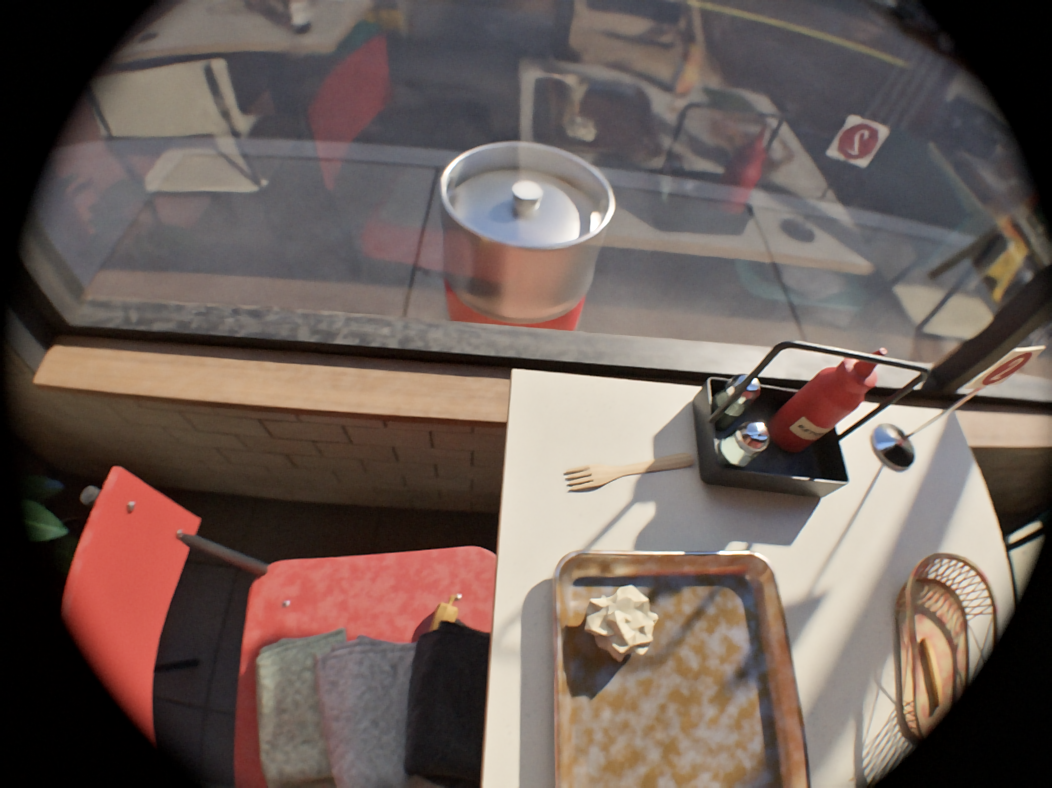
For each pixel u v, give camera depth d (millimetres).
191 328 734
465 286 1107
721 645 442
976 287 2133
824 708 414
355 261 1675
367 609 670
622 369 807
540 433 553
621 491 524
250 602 650
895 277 2052
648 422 579
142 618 433
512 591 452
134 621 419
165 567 476
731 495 537
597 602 427
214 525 1113
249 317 760
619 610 417
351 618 660
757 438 479
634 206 2065
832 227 2202
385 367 769
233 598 1027
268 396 713
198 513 1122
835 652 447
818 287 1920
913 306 1951
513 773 365
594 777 368
